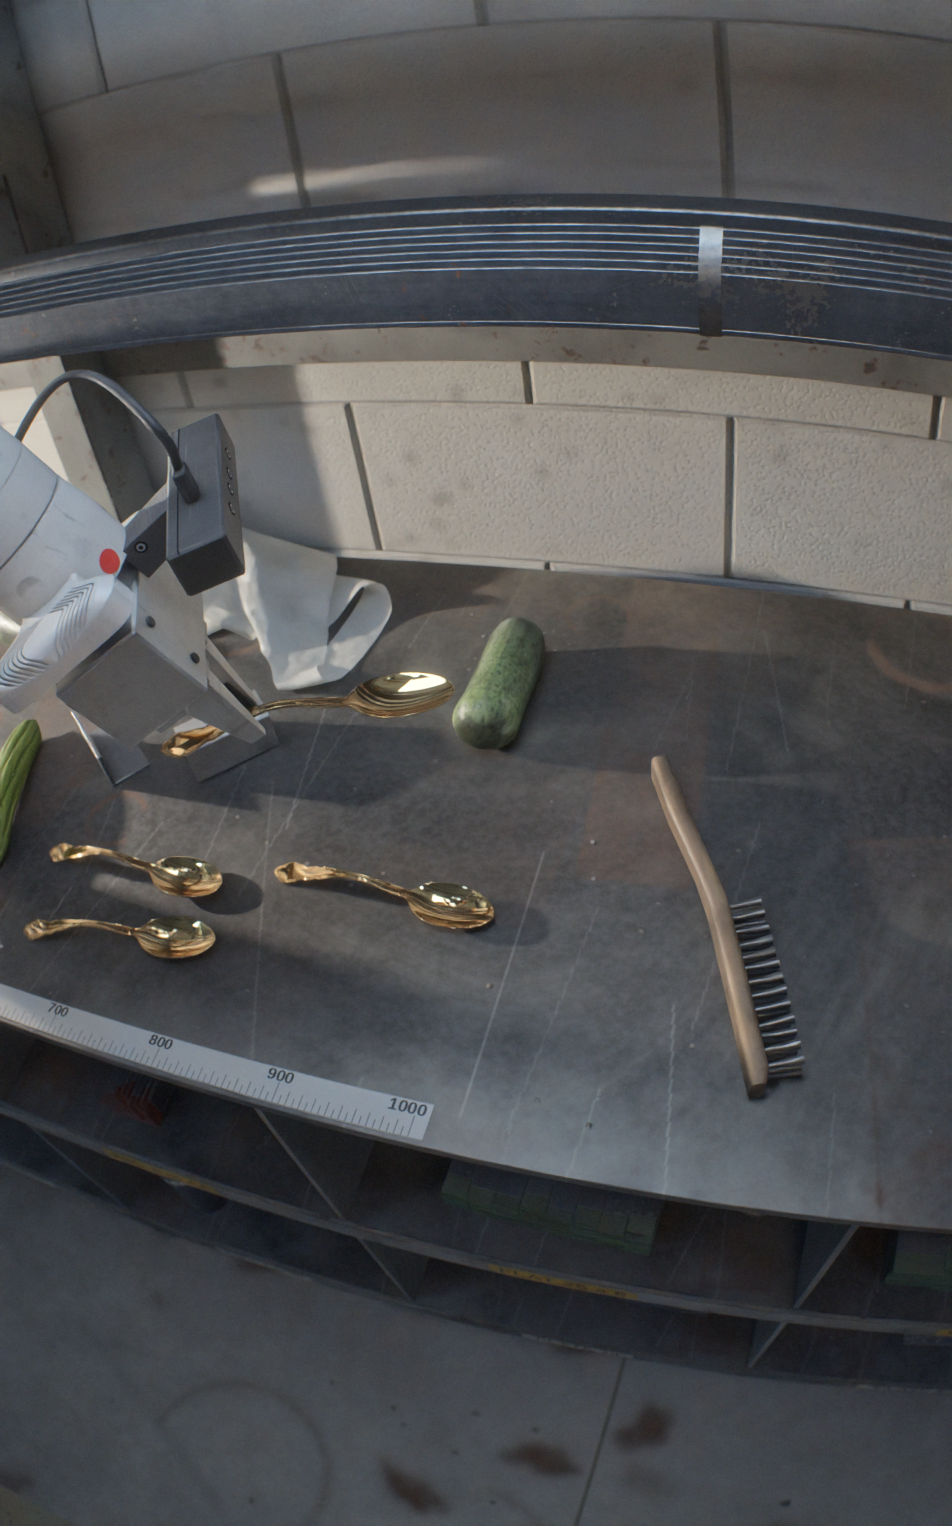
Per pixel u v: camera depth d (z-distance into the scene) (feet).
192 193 2.941
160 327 2.082
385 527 3.858
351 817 2.754
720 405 3.092
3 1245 4.768
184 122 2.733
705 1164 1.989
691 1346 3.765
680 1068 2.150
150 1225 4.498
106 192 2.986
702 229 1.688
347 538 3.949
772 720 2.811
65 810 2.904
